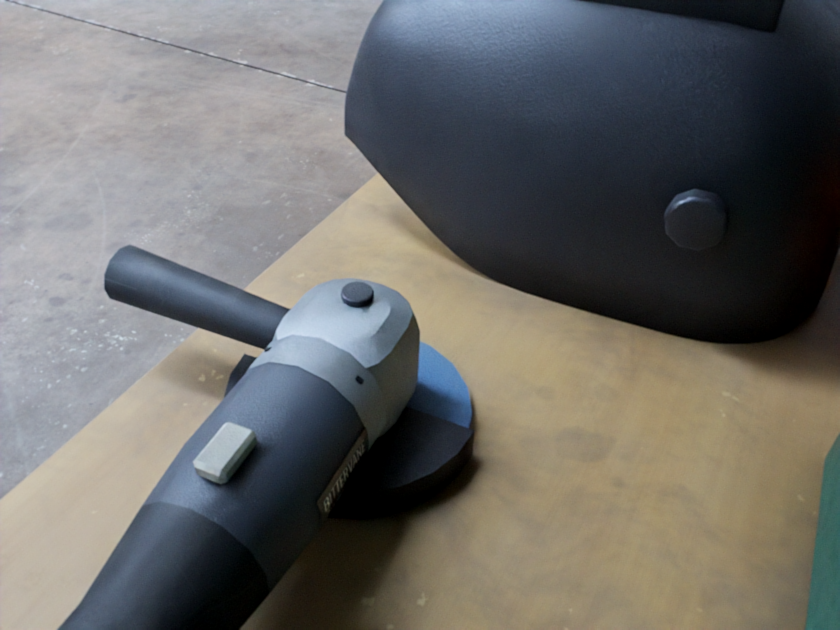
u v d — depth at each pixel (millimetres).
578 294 495
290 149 1087
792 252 441
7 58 1280
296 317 368
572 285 493
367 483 368
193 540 277
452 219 510
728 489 397
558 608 344
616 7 424
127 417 418
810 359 473
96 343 778
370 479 370
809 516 386
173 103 1180
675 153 422
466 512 381
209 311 396
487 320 490
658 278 466
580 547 368
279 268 522
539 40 433
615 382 452
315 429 321
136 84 1225
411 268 528
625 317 491
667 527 378
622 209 449
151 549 274
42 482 385
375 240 551
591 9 427
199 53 1332
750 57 402
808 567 364
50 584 344
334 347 350
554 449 413
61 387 731
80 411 709
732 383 455
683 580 357
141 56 1306
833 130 408
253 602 289
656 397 444
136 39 1359
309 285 510
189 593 268
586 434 421
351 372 345
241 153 1074
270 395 324
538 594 349
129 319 807
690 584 356
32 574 347
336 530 370
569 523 378
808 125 404
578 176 449
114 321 803
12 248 891
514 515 380
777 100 400
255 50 1343
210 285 401
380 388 358
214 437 299
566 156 446
